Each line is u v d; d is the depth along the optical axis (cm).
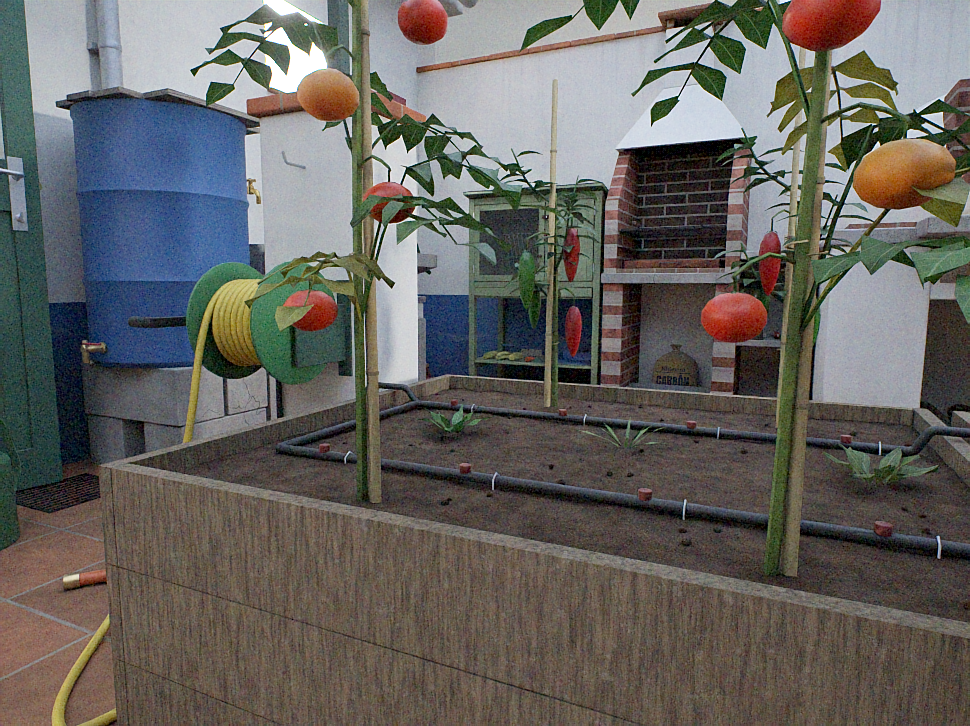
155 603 86.3
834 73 65.0
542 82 411.9
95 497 203.1
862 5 47.1
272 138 160.8
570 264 139.4
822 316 272.0
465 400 158.2
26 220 204.1
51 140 230.6
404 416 137.9
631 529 75.5
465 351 458.6
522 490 89.1
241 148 235.4
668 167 376.4
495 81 425.9
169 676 86.7
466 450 110.4
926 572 63.2
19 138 201.3
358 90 76.0
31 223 205.7
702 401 147.8
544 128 414.6
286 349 141.1
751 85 359.1
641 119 356.6
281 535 74.5
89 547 165.4
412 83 445.5
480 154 90.9
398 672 69.0
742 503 83.4
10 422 206.2
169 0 270.5
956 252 40.1
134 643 89.4
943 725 46.8
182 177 213.2
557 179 414.6
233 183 229.6
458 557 63.9
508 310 440.1
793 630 50.7
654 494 88.2
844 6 47.0
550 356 148.3
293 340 142.9
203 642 82.8
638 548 68.4
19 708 102.5
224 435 106.4
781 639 51.2
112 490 87.9
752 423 134.0
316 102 69.1
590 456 107.9
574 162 408.4
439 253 459.1
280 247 163.6
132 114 205.8
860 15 47.5
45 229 230.4
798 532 61.8
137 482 85.1
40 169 227.7
